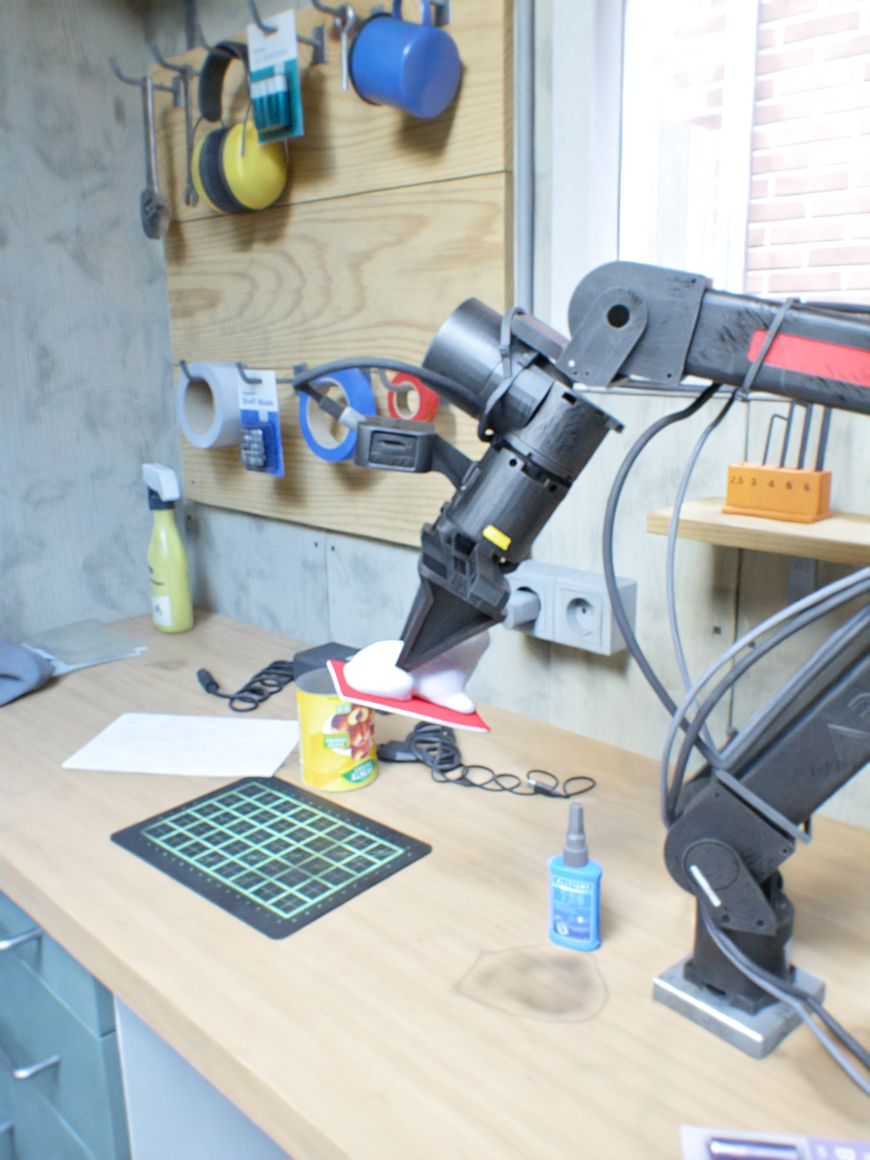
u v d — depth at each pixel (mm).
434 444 607
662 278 538
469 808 932
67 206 1395
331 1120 570
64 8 1348
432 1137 556
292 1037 637
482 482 599
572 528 1051
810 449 853
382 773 1008
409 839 872
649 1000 665
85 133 1396
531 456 589
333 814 919
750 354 538
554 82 956
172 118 1388
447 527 598
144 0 1415
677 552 966
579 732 1098
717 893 602
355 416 600
